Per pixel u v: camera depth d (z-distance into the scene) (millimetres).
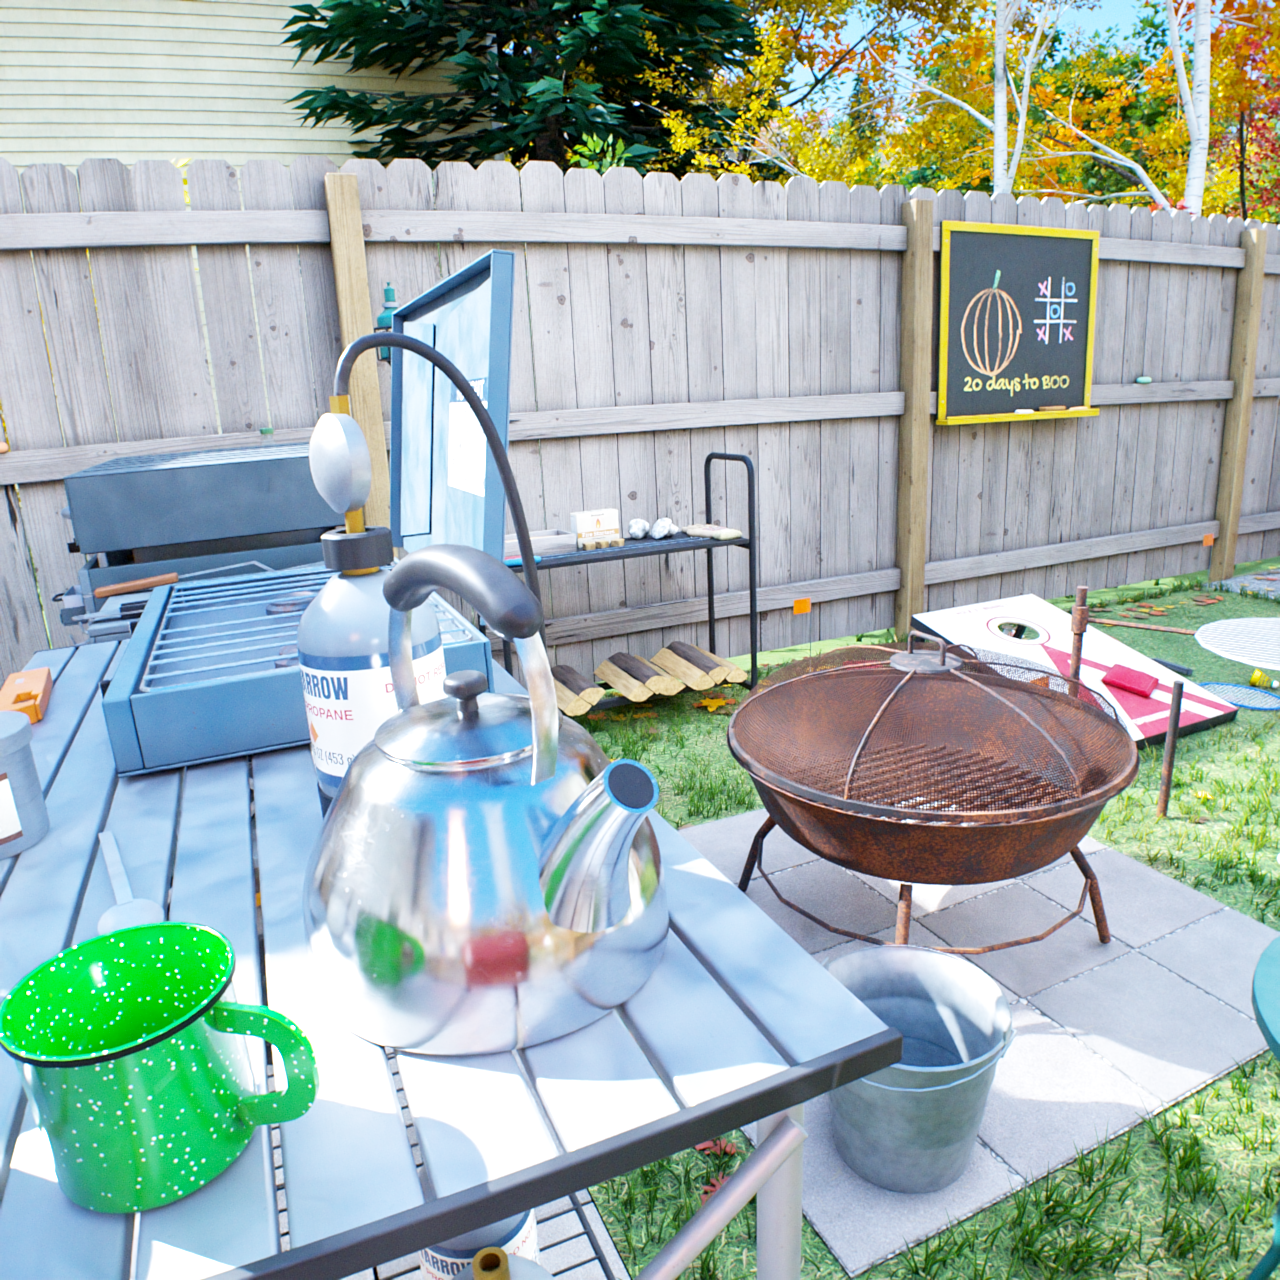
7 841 611
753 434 3402
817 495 3582
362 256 2634
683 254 3136
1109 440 4179
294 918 529
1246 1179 1182
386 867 409
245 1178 344
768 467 3460
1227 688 3071
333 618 586
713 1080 388
